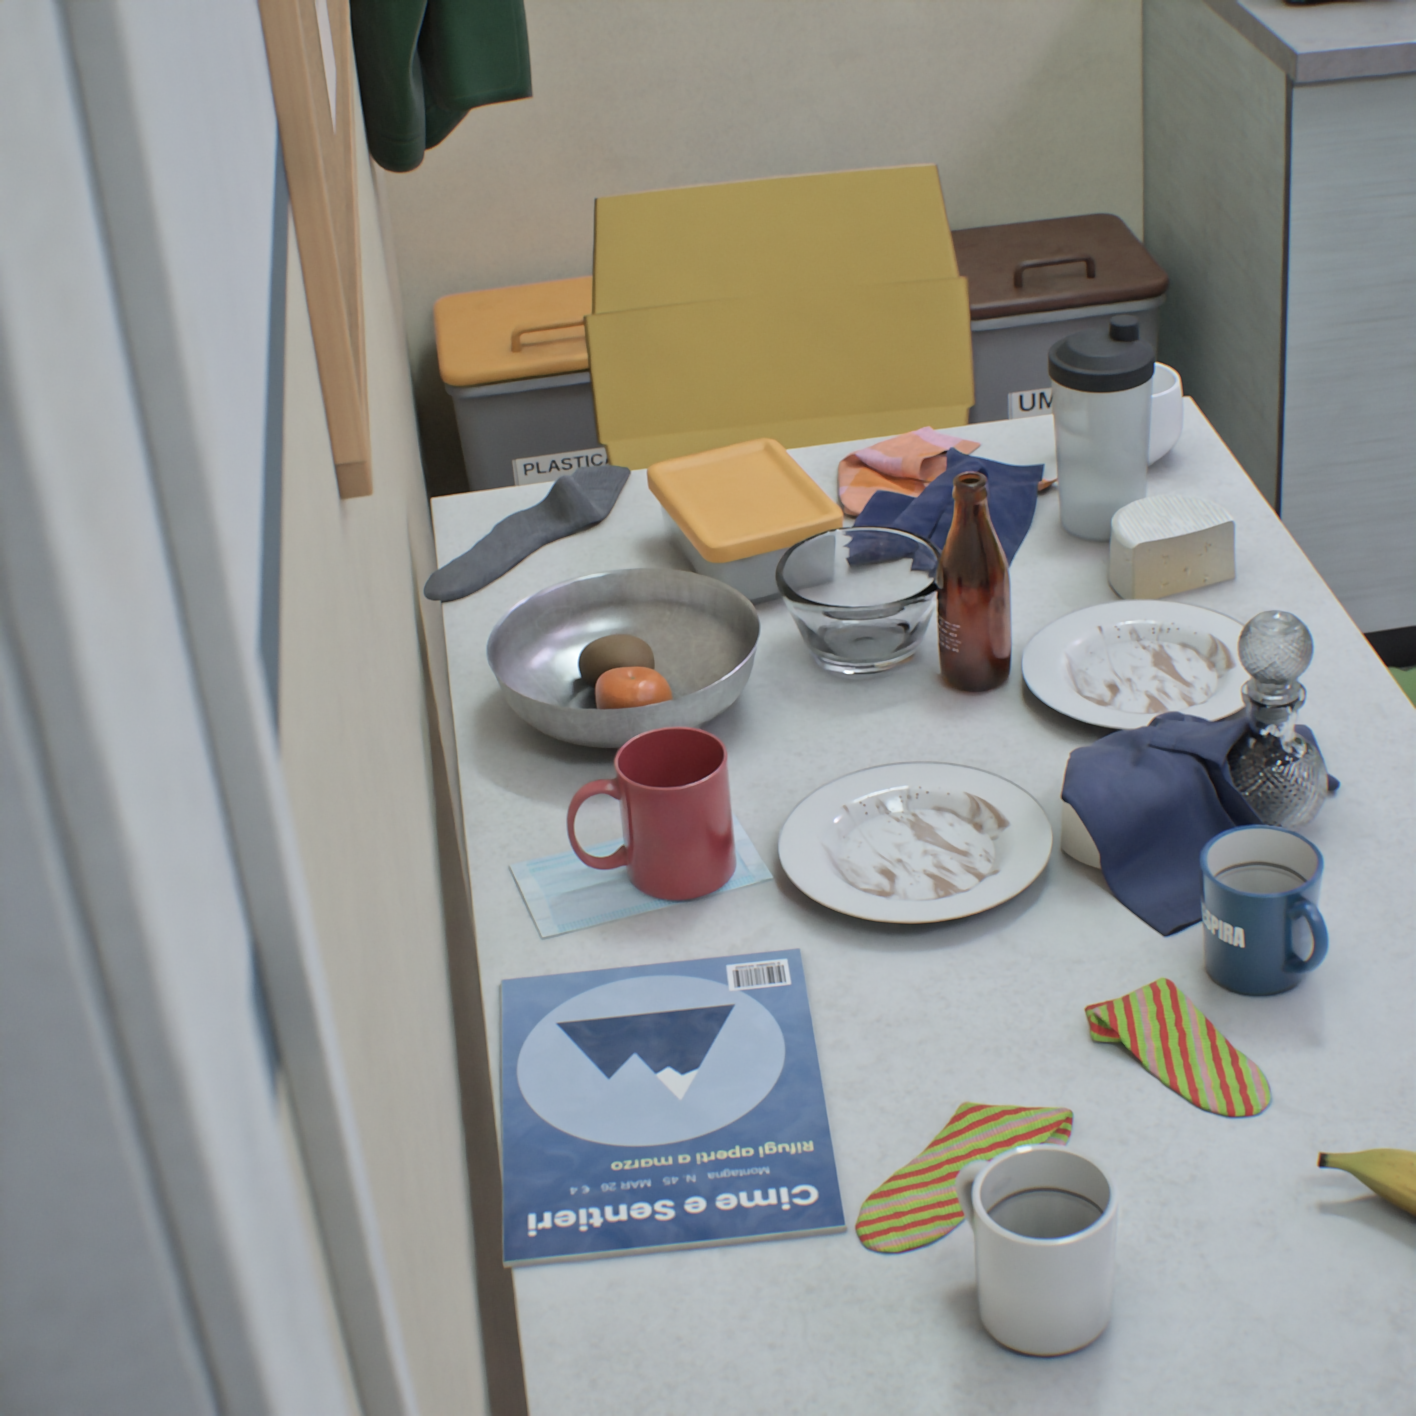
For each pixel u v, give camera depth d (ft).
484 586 7.347
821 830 6.061
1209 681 6.552
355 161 5.735
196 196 2.502
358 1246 2.279
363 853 3.646
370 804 3.977
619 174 11.277
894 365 9.476
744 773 6.395
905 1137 5.181
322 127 4.691
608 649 6.675
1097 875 5.899
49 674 1.245
